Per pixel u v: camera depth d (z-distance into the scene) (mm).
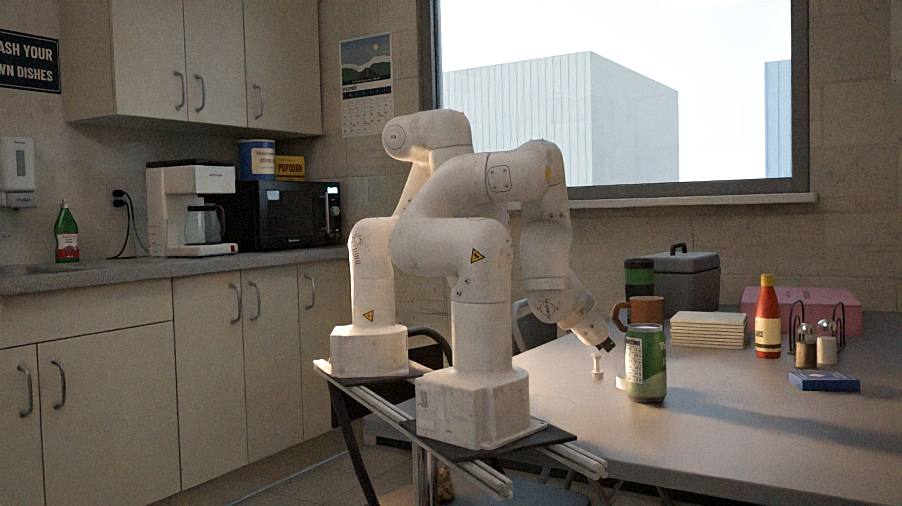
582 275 2780
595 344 1262
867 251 2272
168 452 2399
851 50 2266
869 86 2245
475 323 945
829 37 2296
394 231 1010
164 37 2690
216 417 2566
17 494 1992
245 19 3020
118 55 2533
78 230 2751
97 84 2578
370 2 3247
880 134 2236
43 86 2637
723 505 2540
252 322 2707
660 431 1040
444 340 1772
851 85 2271
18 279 1955
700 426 1057
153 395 2352
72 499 2123
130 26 2572
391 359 1329
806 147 2370
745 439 994
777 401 1177
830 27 2293
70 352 2118
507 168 1099
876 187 2250
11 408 1978
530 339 2219
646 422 1084
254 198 2929
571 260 2801
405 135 1273
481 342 945
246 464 2683
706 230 2527
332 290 3085
